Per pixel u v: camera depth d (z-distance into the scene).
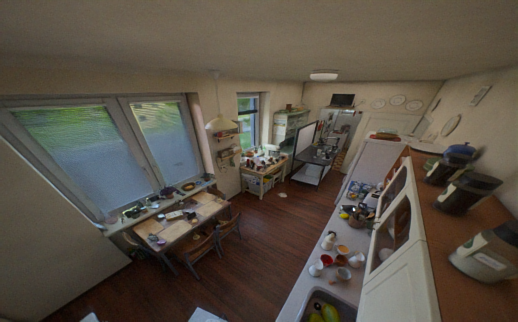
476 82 1.578
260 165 3.160
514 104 0.950
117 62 1.187
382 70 1.540
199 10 0.381
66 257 1.540
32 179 1.190
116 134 1.638
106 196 1.766
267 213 3.015
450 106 1.943
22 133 1.205
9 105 1.119
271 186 3.849
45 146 1.304
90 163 1.566
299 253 2.287
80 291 1.760
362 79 2.948
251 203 3.274
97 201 1.731
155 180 2.183
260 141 3.753
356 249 1.543
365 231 1.739
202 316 1.063
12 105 1.128
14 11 0.395
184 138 2.242
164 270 2.015
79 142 1.451
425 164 1.035
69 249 1.534
